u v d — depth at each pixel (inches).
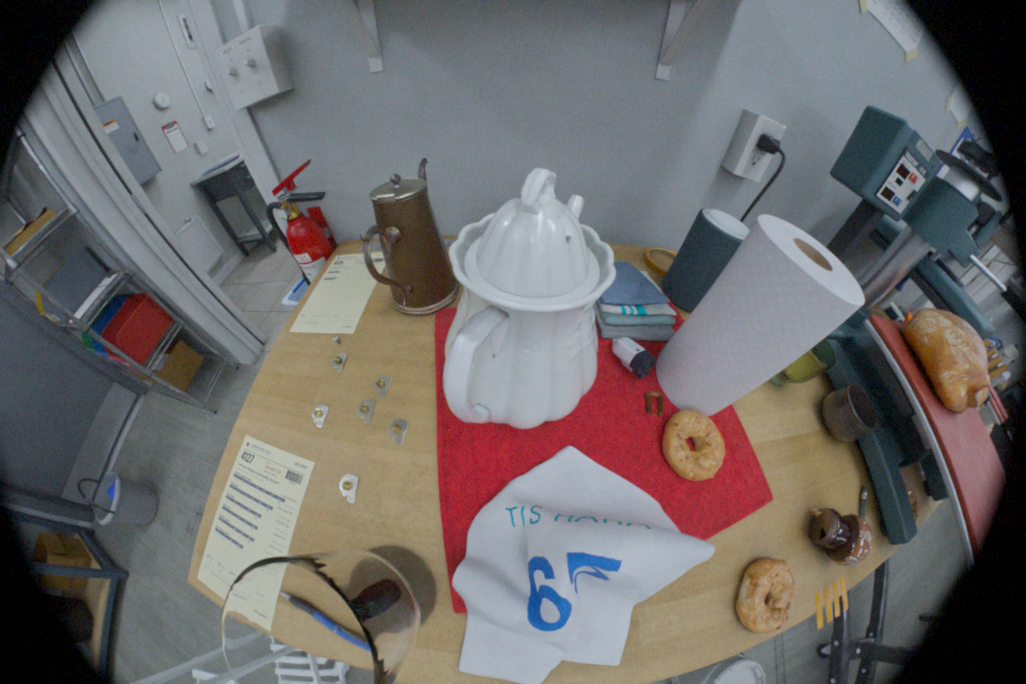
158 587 16.63
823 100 7.74
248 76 8.83
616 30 9.09
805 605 4.81
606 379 13.02
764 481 9.00
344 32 9.10
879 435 7.36
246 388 45.13
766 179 14.12
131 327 23.35
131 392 37.69
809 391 11.84
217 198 58.07
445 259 14.79
